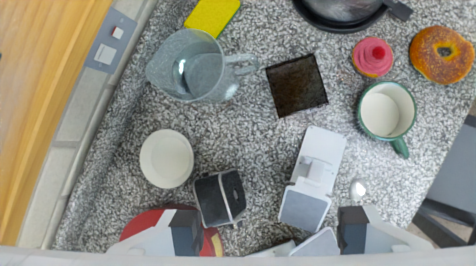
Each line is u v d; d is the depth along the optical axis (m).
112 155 0.665
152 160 0.649
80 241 0.695
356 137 0.574
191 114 0.636
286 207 0.545
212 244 0.569
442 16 0.537
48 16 0.202
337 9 0.504
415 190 0.554
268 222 0.609
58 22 0.201
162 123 0.649
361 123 0.481
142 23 0.596
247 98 0.613
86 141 0.615
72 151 0.589
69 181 0.622
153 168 0.649
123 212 0.670
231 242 0.624
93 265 0.096
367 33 0.566
